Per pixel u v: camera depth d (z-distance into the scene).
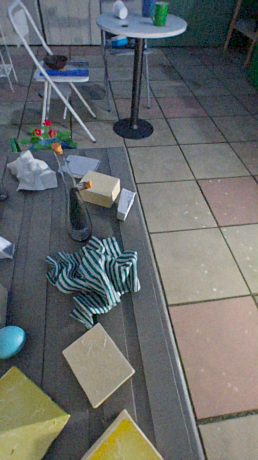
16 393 0.418
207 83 2.726
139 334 0.497
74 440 0.392
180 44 3.454
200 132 2.070
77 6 3.054
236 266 1.256
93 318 0.518
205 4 3.133
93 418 0.412
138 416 0.416
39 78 1.552
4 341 0.428
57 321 0.512
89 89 2.537
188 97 2.490
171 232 1.385
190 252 1.303
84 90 2.519
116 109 2.291
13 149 1.373
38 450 0.369
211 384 0.925
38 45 3.369
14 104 2.281
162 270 1.229
